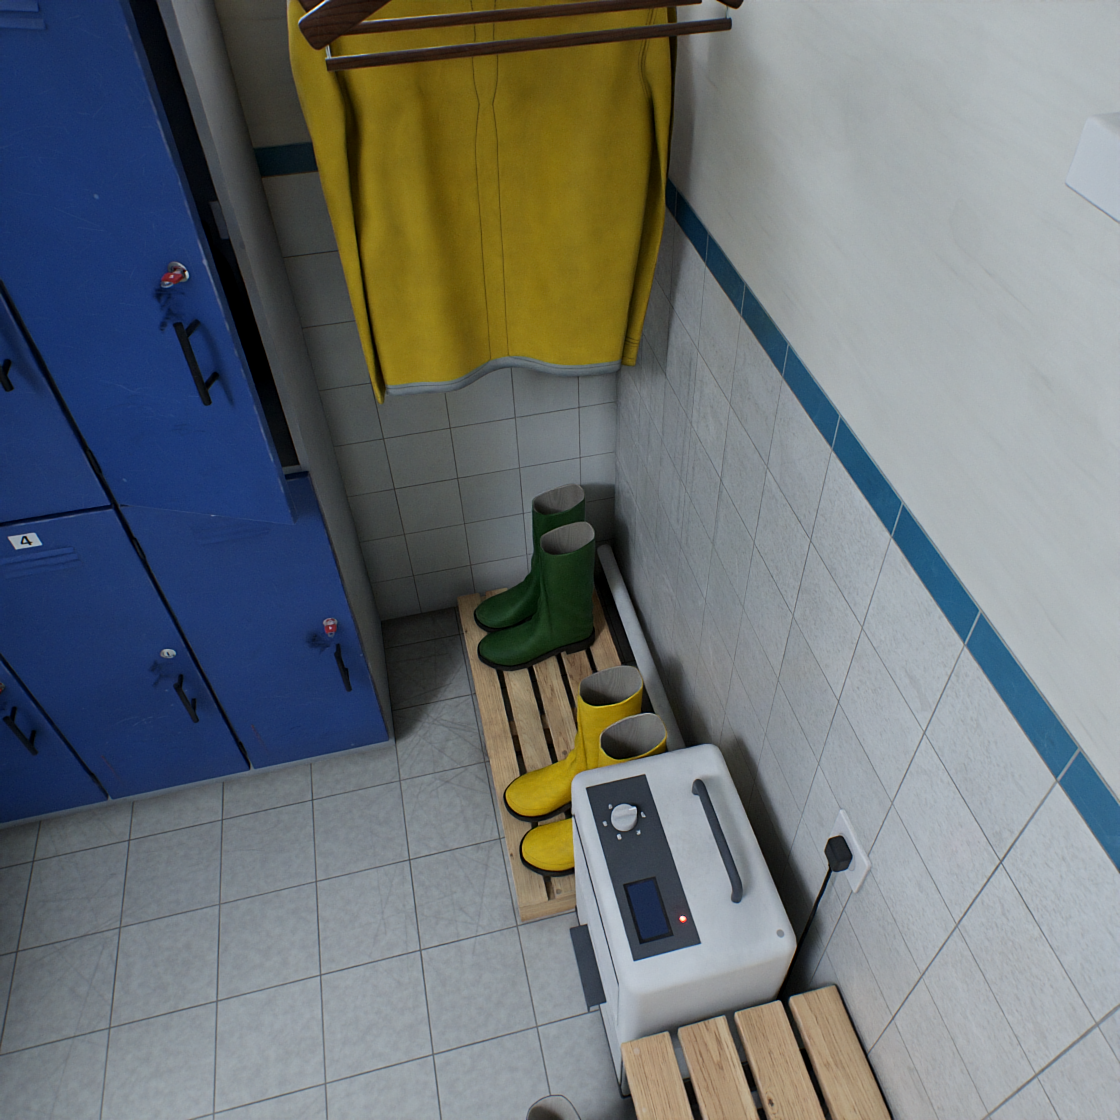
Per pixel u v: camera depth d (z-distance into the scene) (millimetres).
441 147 1257
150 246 1107
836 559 1116
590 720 1773
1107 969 751
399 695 2299
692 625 1831
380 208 1252
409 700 2289
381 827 2052
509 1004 1790
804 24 957
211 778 2033
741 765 1675
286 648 1798
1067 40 616
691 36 1270
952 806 950
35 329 1233
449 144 1263
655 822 1420
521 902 1840
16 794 1909
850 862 1230
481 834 2038
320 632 1790
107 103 986
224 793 2115
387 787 2121
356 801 2097
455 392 2011
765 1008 1356
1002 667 818
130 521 1497
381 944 1873
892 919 1149
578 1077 1700
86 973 1839
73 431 1362
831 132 944
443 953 1859
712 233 1330
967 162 741
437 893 1946
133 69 954
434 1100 1677
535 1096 1680
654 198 1363
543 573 2084
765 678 1455
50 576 1536
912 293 853
